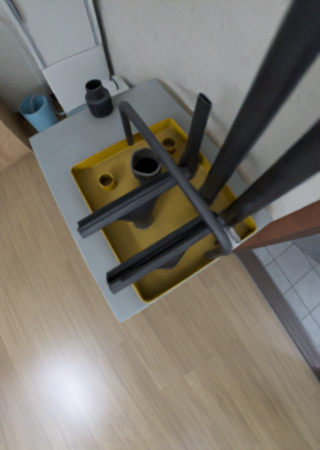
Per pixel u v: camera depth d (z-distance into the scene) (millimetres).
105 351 944
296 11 120
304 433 832
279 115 390
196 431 838
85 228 375
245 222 528
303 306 1012
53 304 1001
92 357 934
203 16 391
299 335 962
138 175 453
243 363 934
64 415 846
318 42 127
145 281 488
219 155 334
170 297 1025
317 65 268
